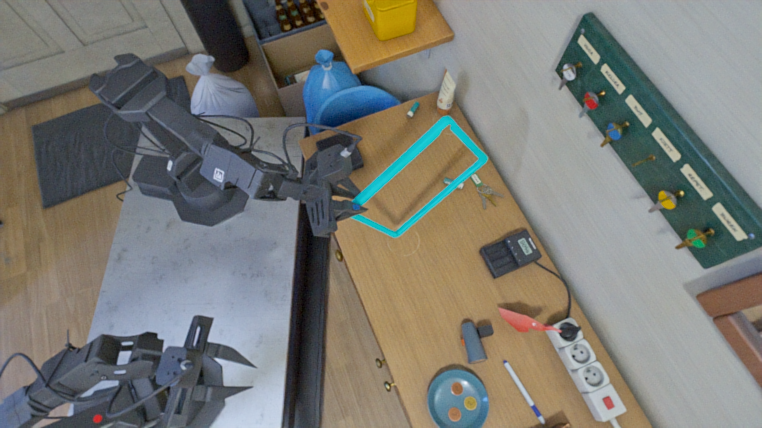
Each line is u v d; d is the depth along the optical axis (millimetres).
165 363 553
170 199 1145
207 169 696
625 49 605
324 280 1662
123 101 743
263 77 2321
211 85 1753
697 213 571
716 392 683
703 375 696
